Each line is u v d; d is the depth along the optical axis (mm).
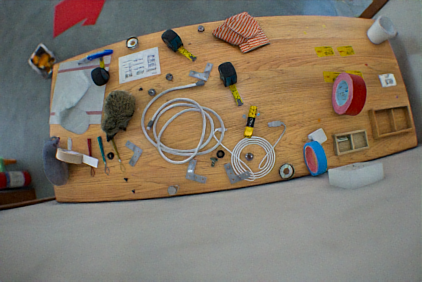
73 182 616
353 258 121
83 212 450
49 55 1491
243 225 267
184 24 1485
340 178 361
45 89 1499
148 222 338
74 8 1587
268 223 256
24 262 145
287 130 602
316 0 1468
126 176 609
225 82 589
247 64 631
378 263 101
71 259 176
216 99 622
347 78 506
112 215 409
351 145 573
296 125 602
